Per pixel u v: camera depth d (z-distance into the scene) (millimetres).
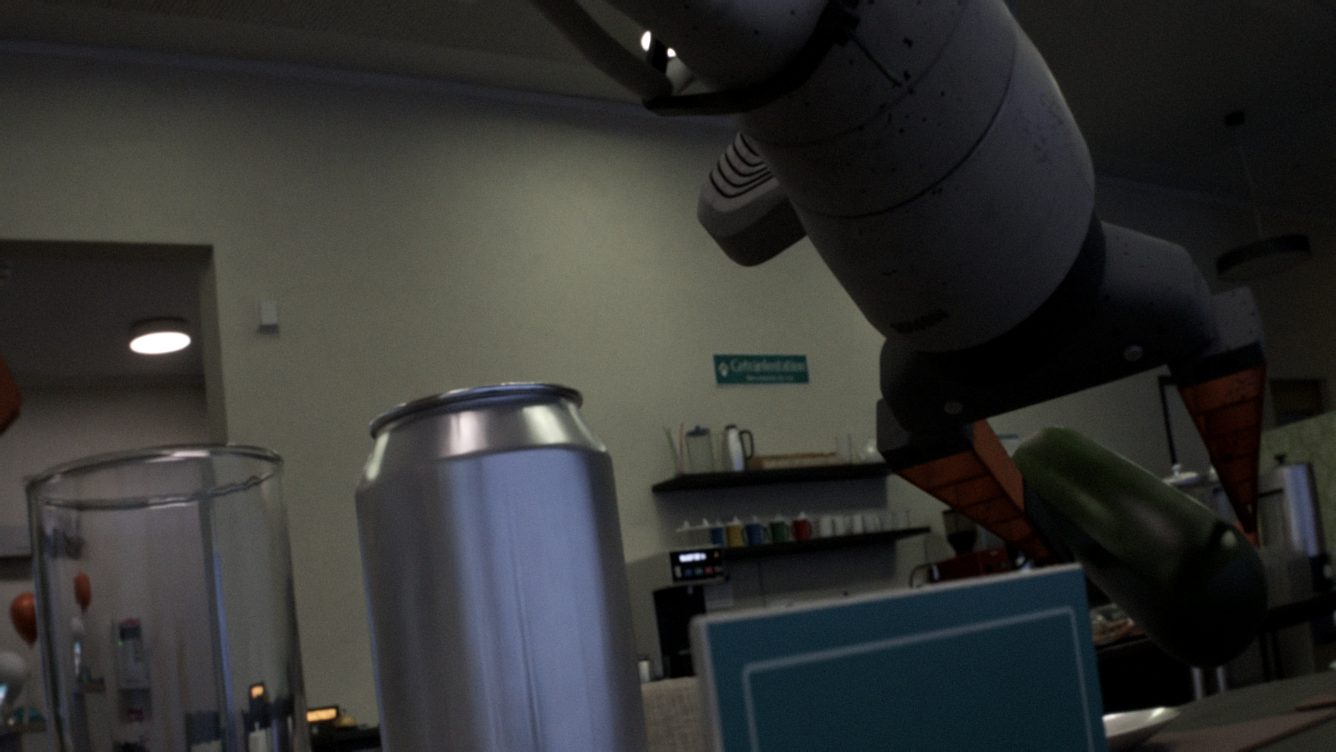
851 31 304
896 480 7813
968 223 356
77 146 5419
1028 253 368
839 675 168
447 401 351
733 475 6792
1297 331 10980
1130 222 9736
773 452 7313
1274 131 9222
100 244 5445
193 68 5784
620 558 365
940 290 370
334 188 6094
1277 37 7588
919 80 328
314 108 6106
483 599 338
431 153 6426
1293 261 8678
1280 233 11119
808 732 163
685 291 7168
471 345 6363
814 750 163
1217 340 432
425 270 6293
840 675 168
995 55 342
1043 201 364
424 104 6453
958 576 7612
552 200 6783
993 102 344
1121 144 9023
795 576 7242
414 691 341
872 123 331
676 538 6839
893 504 7764
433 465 344
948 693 180
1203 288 424
